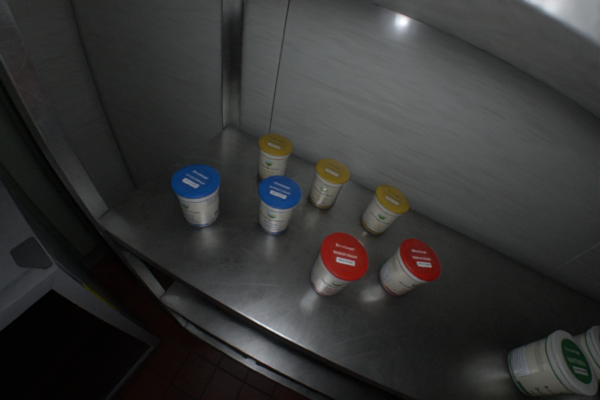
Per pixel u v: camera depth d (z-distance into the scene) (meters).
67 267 0.467
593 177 0.359
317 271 0.329
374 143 0.508
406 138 0.472
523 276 0.503
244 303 0.314
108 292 0.837
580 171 0.365
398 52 0.380
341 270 0.292
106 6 0.524
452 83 0.377
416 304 0.382
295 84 0.490
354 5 0.359
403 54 0.379
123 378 0.792
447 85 0.382
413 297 0.390
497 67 0.334
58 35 0.564
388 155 0.513
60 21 0.551
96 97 0.780
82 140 0.794
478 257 0.509
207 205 0.345
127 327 0.678
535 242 0.496
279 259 0.378
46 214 0.823
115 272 1.111
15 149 0.630
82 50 0.657
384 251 0.449
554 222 0.446
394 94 0.427
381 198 0.422
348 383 0.600
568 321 0.433
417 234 0.510
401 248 0.347
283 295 0.337
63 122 0.697
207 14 0.456
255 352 0.601
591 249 0.441
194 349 0.988
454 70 0.363
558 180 0.394
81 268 0.697
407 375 0.296
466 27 0.135
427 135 0.451
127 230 0.338
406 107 0.434
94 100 0.778
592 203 0.386
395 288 0.367
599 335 0.301
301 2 0.384
